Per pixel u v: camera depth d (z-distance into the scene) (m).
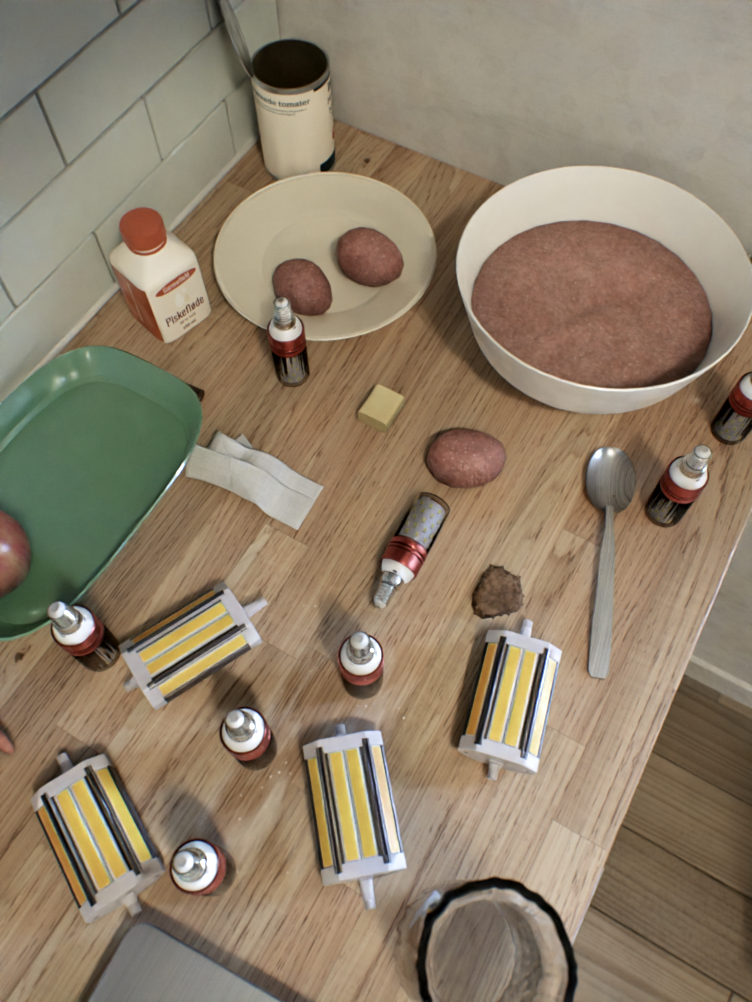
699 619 0.625
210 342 0.750
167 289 0.697
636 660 0.610
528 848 0.552
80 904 0.517
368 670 0.539
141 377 0.710
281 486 0.676
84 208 0.696
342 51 0.813
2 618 0.624
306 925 0.532
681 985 1.288
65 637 0.548
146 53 0.679
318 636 0.621
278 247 0.796
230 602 0.601
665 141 0.711
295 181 0.817
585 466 0.687
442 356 0.740
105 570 0.623
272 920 0.533
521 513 0.667
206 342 0.750
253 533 0.661
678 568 0.644
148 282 0.682
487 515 0.667
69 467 0.684
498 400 0.718
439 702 0.597
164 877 0.546
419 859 0.549
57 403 0.713
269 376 0.732
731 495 0.673
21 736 0.589
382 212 0.806
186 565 0.649
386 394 0.703
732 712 1.482
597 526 0.661
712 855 1.374
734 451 0.692
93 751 0.584
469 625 0.624
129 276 0.689
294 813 0.563
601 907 1.340
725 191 0.719
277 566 0.648
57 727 0.592
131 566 0.649
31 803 0.547
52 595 0.632
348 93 0.851
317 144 0.805
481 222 0.680
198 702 0.599
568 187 0.705
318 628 0.624
